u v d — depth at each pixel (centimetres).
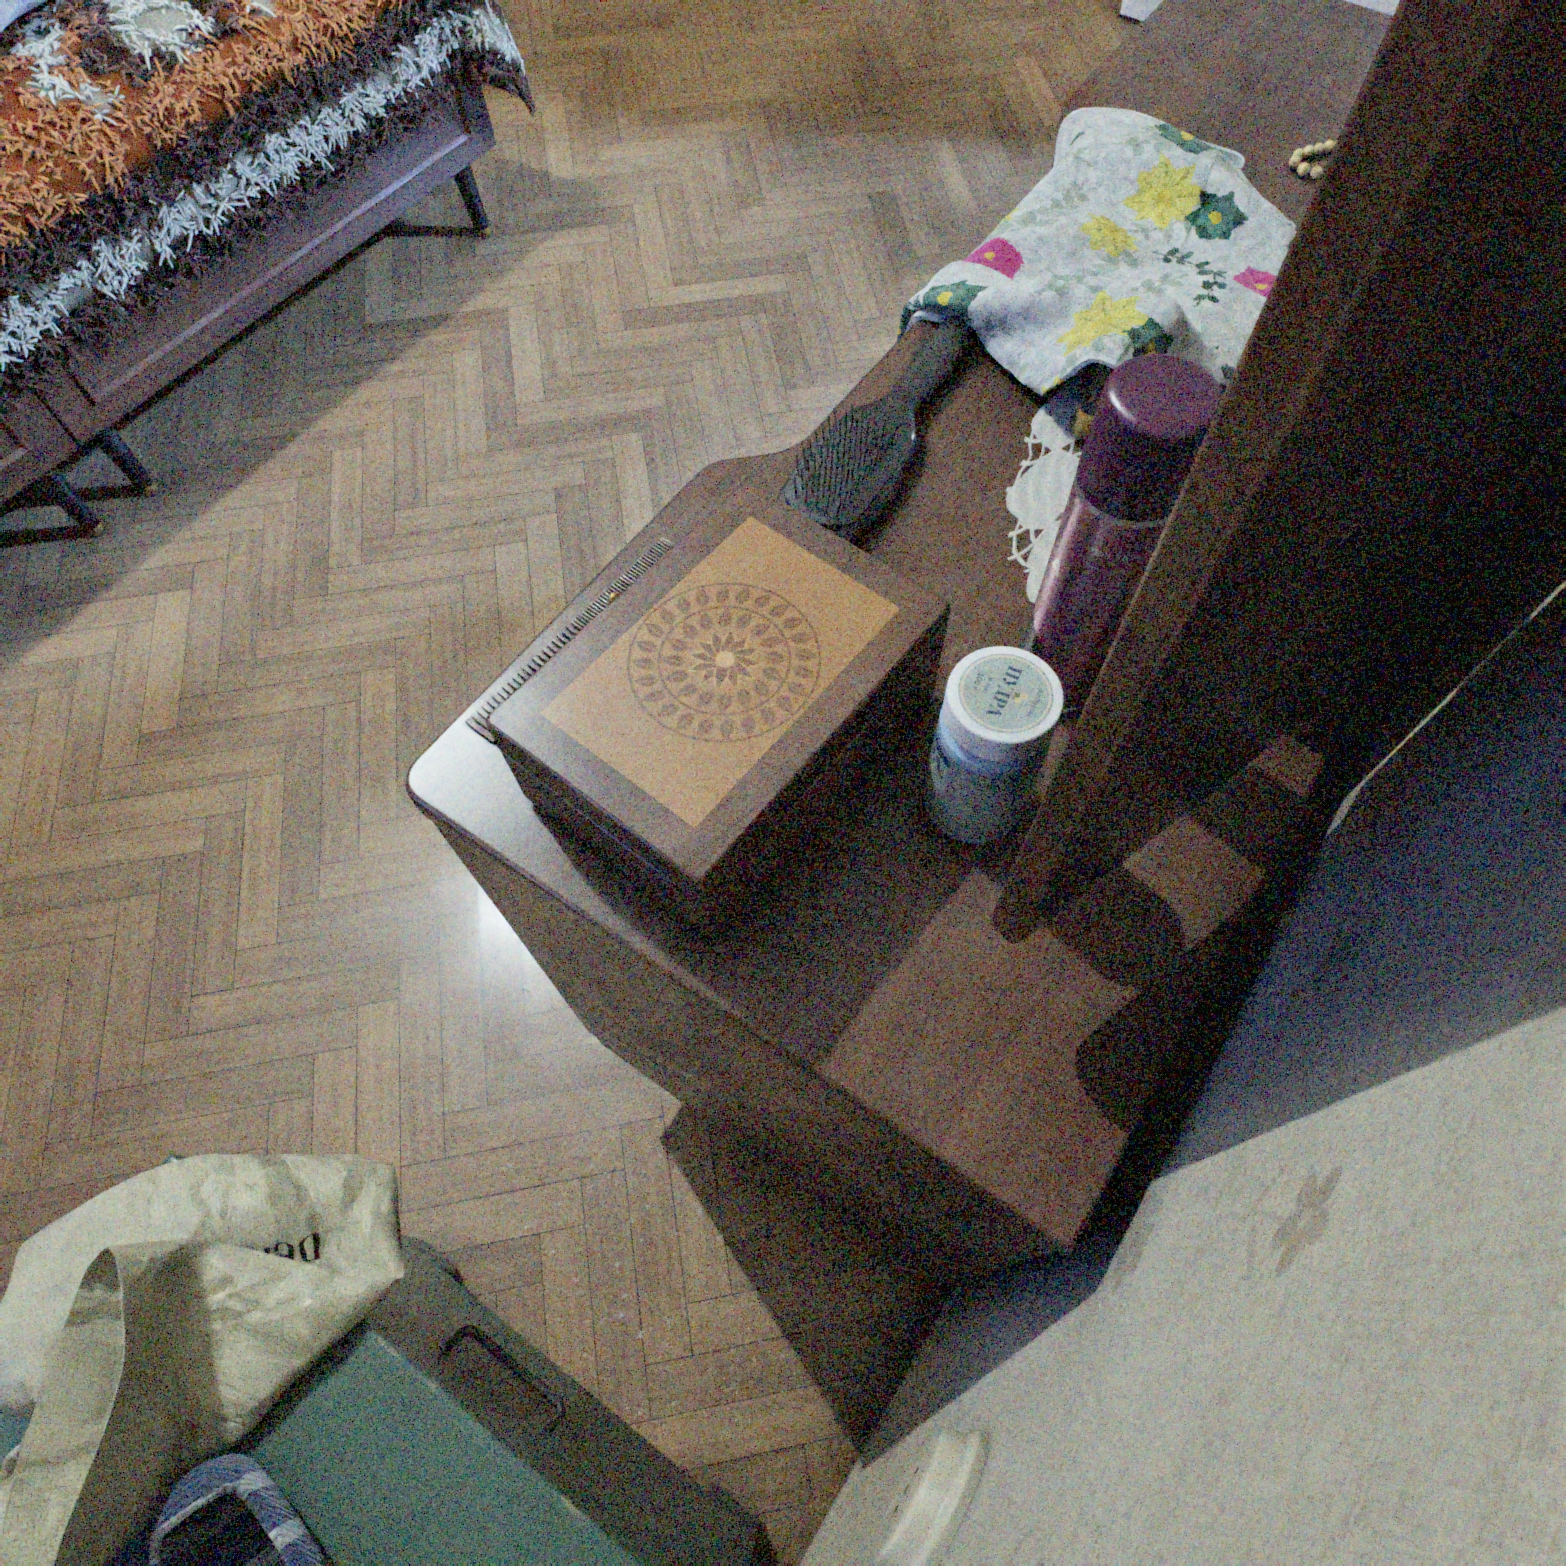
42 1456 55.6
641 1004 68.8
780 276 187.2
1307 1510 21.0
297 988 126.2
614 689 50.5
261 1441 62.1
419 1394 63.2
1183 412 41.8
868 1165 64.9
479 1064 122.1
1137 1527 28.4
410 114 160.5
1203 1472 26.5
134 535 159.0
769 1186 115.9
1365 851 47.9
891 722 56.3
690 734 49.4
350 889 132.2
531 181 199.9
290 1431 62.3
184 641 149.9
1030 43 222.4
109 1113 119.3
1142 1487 29.7
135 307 142.3
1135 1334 38.6
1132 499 44.6
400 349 178.3
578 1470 73.1
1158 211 79.7
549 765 48.6
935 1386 78.2
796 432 169.4
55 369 136.9
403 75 156.6
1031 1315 59.2
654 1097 120.4
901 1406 90.2
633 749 49.0
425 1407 62.9
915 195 198.2
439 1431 62.3
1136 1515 28.9
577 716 49.8
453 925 130.0
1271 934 57.2
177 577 155.3
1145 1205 48.7
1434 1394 19.2
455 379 174.9
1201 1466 26.8
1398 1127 27.4
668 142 205.8
